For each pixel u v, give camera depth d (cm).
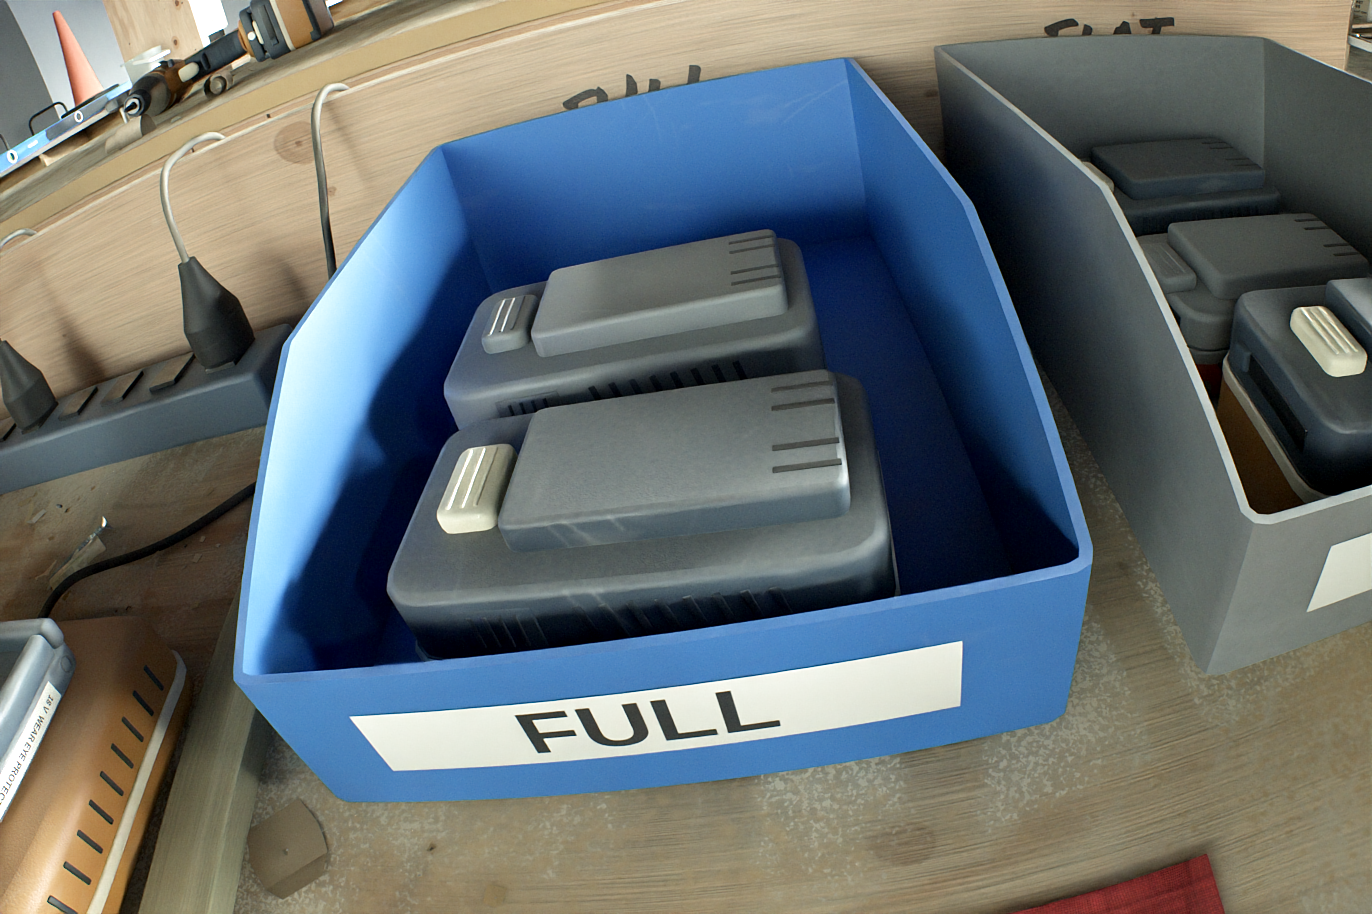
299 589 23.5
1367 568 17.5
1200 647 19.9
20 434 44.5
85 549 36.0
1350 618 18.8
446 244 40.3
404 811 22.6
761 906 18.6
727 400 22.6
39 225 57.0
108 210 42.8
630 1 50.5
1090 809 18.3
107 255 44.6
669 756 20.7
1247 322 22.2
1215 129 39.1
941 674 18.8
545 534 20.5
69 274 45.1
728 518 19.8
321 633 24.2
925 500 27.8
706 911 18.8
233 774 23.0
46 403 44.3
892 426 31.2
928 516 27.2
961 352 27.2
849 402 23.0
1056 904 16.5
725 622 20.0
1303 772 16.8
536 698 19.3
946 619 17.8
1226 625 18.7
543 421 23.6
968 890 17.6
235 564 33.6
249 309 47.6
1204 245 28.3
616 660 18.4
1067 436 29.2
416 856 21.3
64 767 19.8
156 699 24.3
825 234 44.0
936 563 25.6
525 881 20.2
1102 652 21.9
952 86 36.1
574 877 20.1
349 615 26.1
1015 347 20.4
